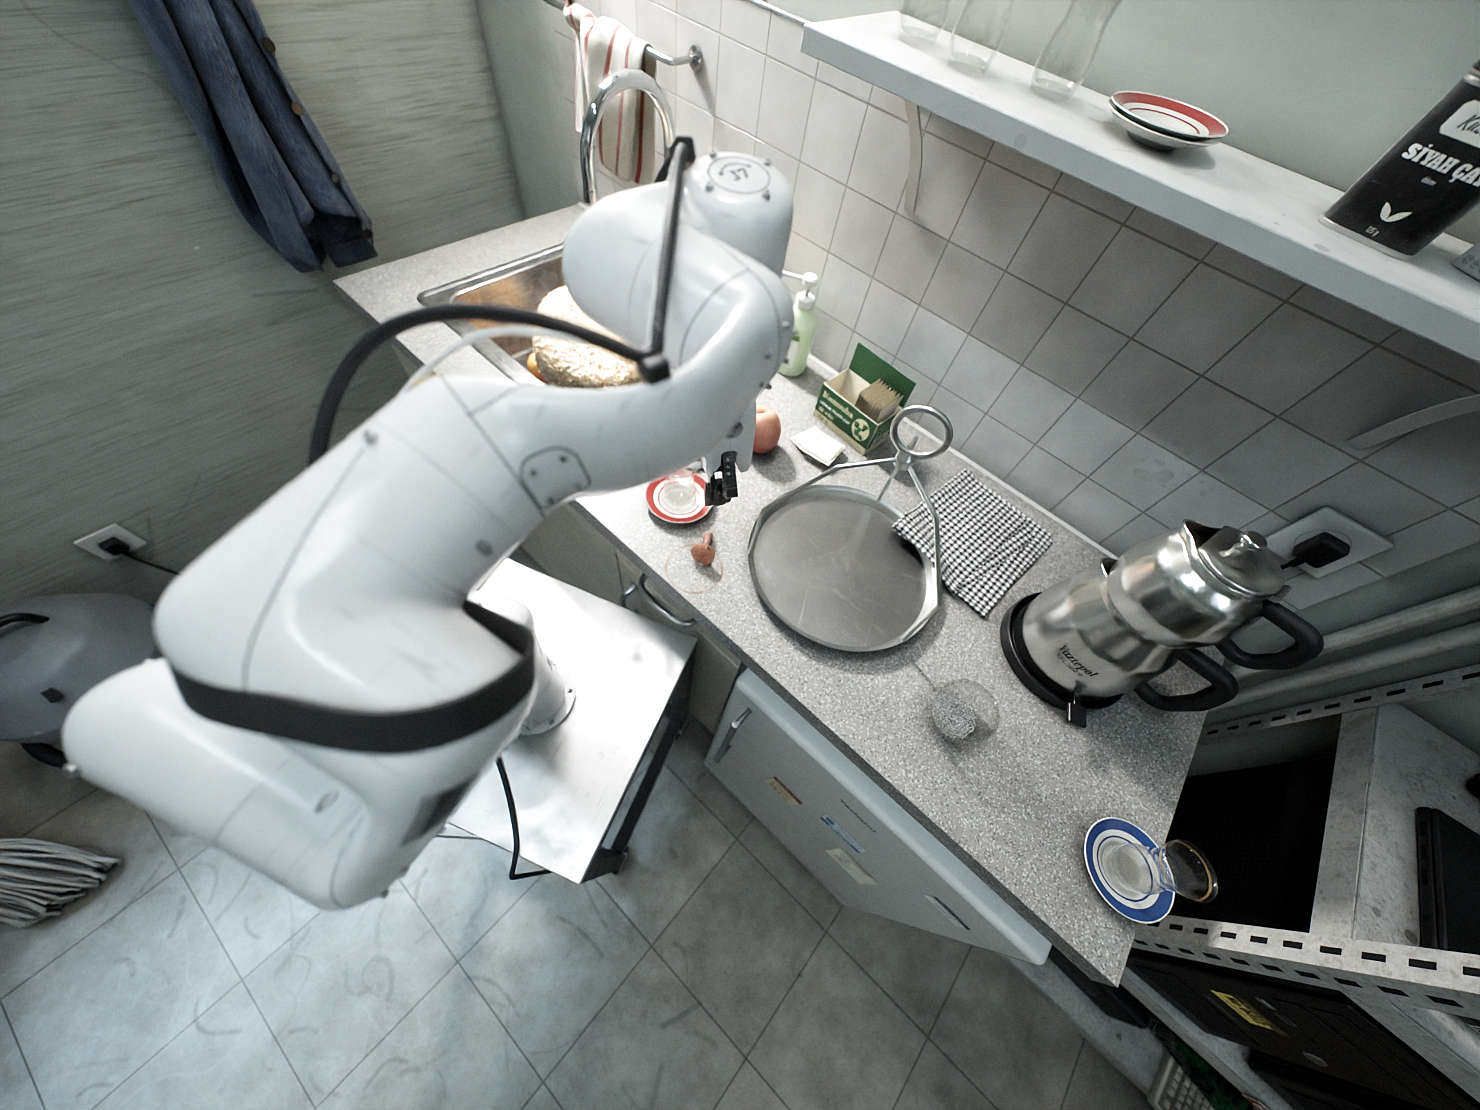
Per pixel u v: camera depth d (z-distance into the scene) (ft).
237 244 3.404
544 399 0.707
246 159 2.875
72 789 4.045
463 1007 3.693
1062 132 1.517
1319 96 1.521
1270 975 1.972
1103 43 1.739
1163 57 1.672
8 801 3.952
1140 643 1.905
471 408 0.689
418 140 3.767
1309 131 1.570
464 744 0.650
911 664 2.314
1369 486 1.949
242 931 3.745
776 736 2.489
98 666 3.378
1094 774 2.160
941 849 2.149
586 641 2.779
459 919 3.950
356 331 4.274
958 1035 3.994
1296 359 1.872
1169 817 2.107
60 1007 3.425
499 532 0.746
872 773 2.094
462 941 3.884
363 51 3.268
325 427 0.785
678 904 4.191
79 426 3.399
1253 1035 2.410
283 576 0.594
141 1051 3.371
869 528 2.681
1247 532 1.620
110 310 3.170
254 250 3.485
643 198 0.886
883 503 2.719
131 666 3.512
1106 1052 3.809
